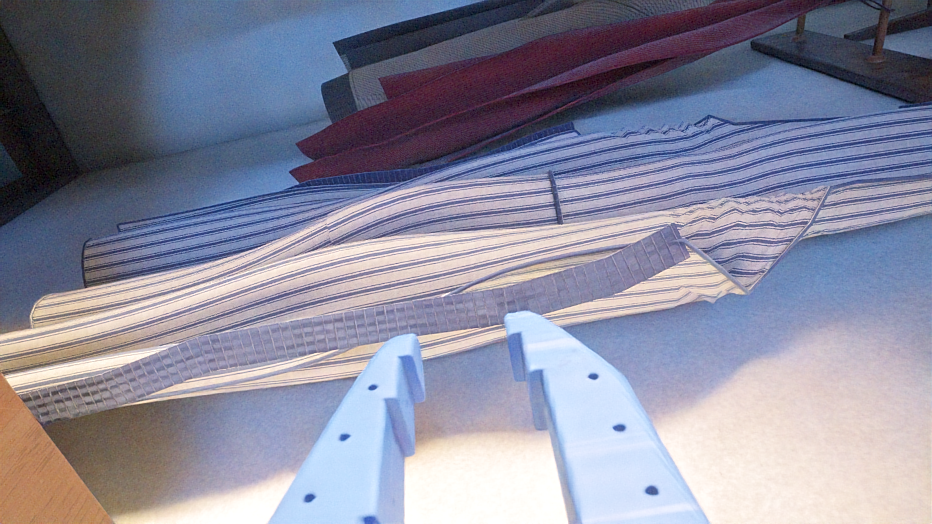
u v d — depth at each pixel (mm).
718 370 403
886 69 805
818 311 433
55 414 350
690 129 548
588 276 334
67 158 1367
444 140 835
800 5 781
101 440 478
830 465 322
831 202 406
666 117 876
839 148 453
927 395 348
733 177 461
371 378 93
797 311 438
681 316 462
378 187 615
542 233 416
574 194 473
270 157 1157
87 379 344
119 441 472
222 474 415
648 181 464
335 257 423
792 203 378
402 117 867
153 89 1312
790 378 383
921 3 1156
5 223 1147
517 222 476
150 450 454
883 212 405
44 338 422
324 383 483
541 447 377
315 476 78
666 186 458
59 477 327
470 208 477
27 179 1329
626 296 375
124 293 496
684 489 68
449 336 404
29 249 969
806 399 365
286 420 452
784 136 461
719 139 550
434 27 995
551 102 817
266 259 484
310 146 883
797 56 959
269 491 392
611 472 71
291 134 1292
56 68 1281
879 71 804
